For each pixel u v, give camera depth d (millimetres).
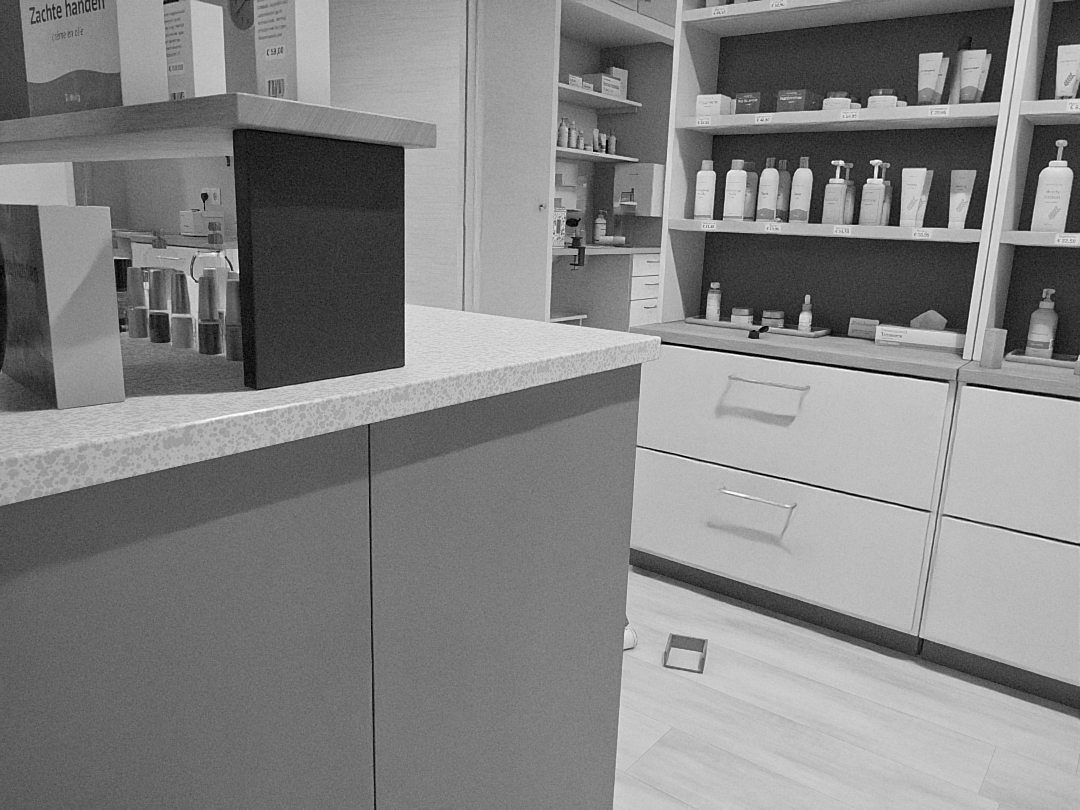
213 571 599
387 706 772
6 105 876
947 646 1994
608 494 1032
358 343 723
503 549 876
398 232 738
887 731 1737
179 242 3677
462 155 3134
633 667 1958
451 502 796
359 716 745
